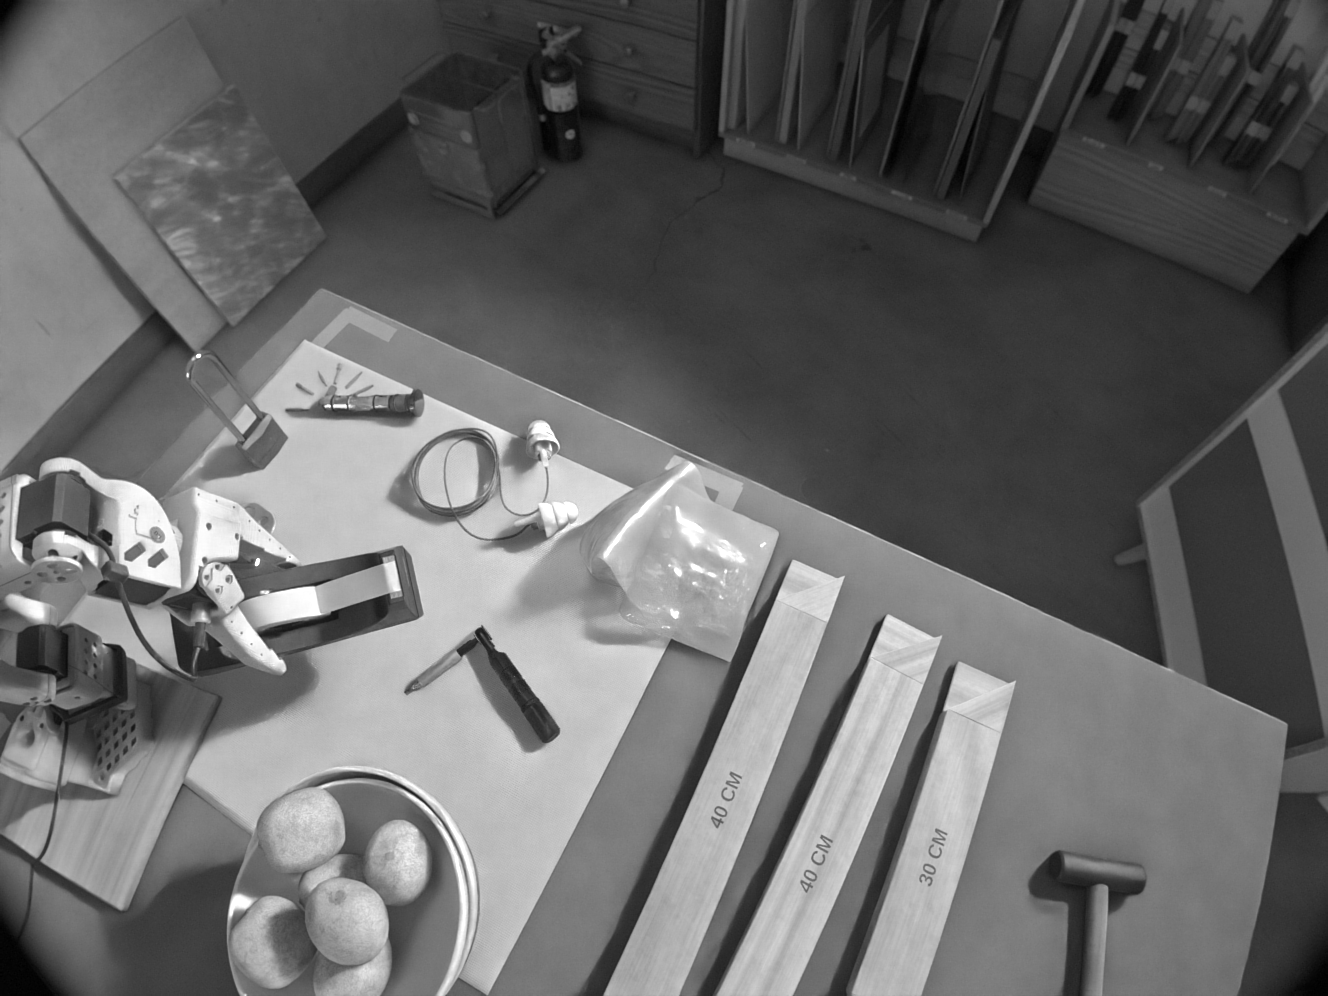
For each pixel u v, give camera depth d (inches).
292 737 20.70
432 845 16.72
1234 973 17.45
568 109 82.83
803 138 84.92
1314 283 75.41
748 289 78.45
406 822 16.00
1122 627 59.41
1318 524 38.44
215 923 18.02
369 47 82.02
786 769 20.66
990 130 88.38
